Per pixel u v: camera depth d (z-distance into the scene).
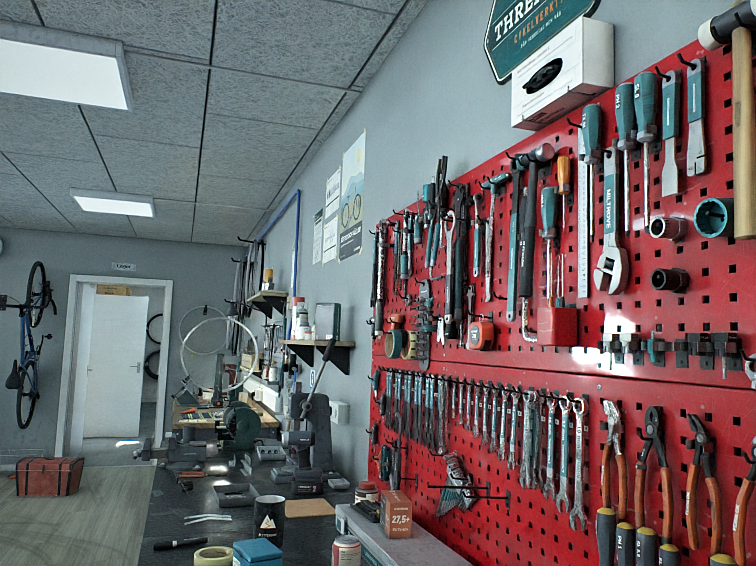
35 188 4.689
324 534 1.718
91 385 8.475
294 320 3.260
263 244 5.386
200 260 7.079
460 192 1.525
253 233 6.363
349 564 1.303
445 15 1.812
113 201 4.760
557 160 1.132
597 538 0.939
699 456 0.800
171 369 6.871
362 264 2.494
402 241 1.975
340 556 1.306
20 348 6.399
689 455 0.832
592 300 1.050
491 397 1.365
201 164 3.895
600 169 1.047
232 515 1.874
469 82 1.622
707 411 0.808
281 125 3.142
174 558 1.494
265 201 4.877
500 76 1.445
